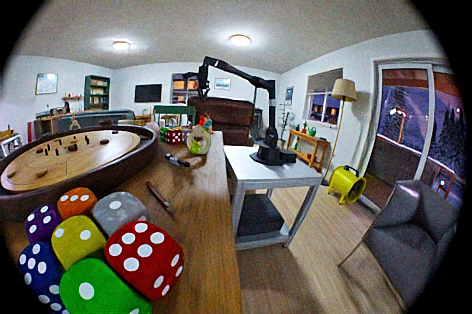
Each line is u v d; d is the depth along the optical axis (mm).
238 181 539
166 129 488
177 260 81
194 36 2170
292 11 1067
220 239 141
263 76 4241
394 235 295
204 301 70
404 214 311
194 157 377
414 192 303
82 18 579
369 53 952
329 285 465
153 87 4068
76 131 426
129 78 3897
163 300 63
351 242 762
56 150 184
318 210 1247
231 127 1447
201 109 1288
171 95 4398
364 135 1335
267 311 392
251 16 1397
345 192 1254
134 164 241
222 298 75
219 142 566
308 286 503
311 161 2205
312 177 613
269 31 1748
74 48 1218
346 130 1704
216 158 388
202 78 599
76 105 2422
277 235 789
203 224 160
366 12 435
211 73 4134
